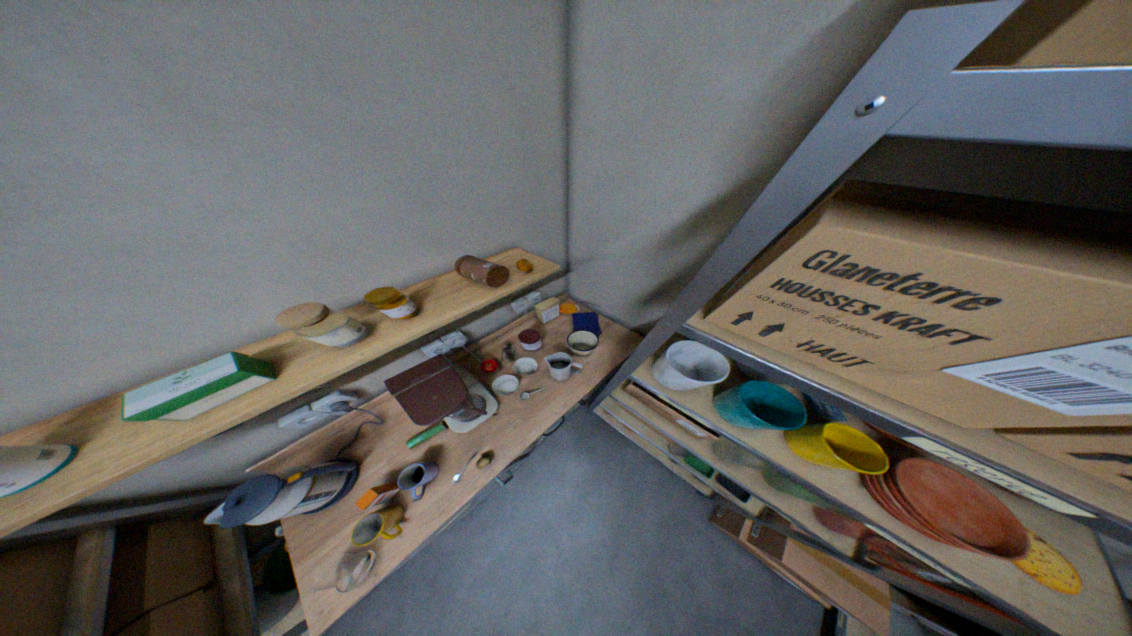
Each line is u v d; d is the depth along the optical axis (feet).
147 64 0.838
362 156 1.366
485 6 1.285
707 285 0.872
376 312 1.881
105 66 0.798
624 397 3.075
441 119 1.491
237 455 2.175
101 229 0.991
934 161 1.111
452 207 1.925
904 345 0.714
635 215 2.354
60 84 0.773
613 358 3.500
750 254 0.697
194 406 1.225
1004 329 0.564
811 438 1.513
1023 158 0.978
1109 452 0.634
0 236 0.870
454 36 1.284
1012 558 1.122
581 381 3.211
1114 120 0.304
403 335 1.704
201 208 1.121
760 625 3.267
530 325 3.991
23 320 1.014
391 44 1.162
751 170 1.548
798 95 1.217
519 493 4.330
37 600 1.354
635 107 1.697
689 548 3.820
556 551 3.780
